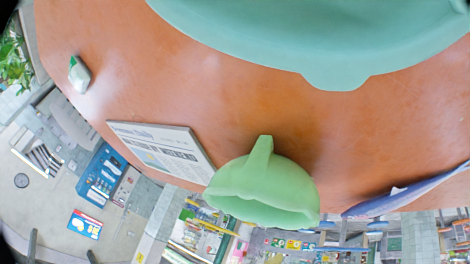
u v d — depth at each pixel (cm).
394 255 256.2
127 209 436.1
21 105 109.0
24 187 149.0
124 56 13.9
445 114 6.8
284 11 5.7
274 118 15.1
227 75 13.0
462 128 6.4
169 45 11.8
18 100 103.1
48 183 211.8
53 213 207.8
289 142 17.1
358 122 12.0
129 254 402.4
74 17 9.9
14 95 95.4
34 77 122.8
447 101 6.1
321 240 373.9
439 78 5.6
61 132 237.3
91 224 298.5
